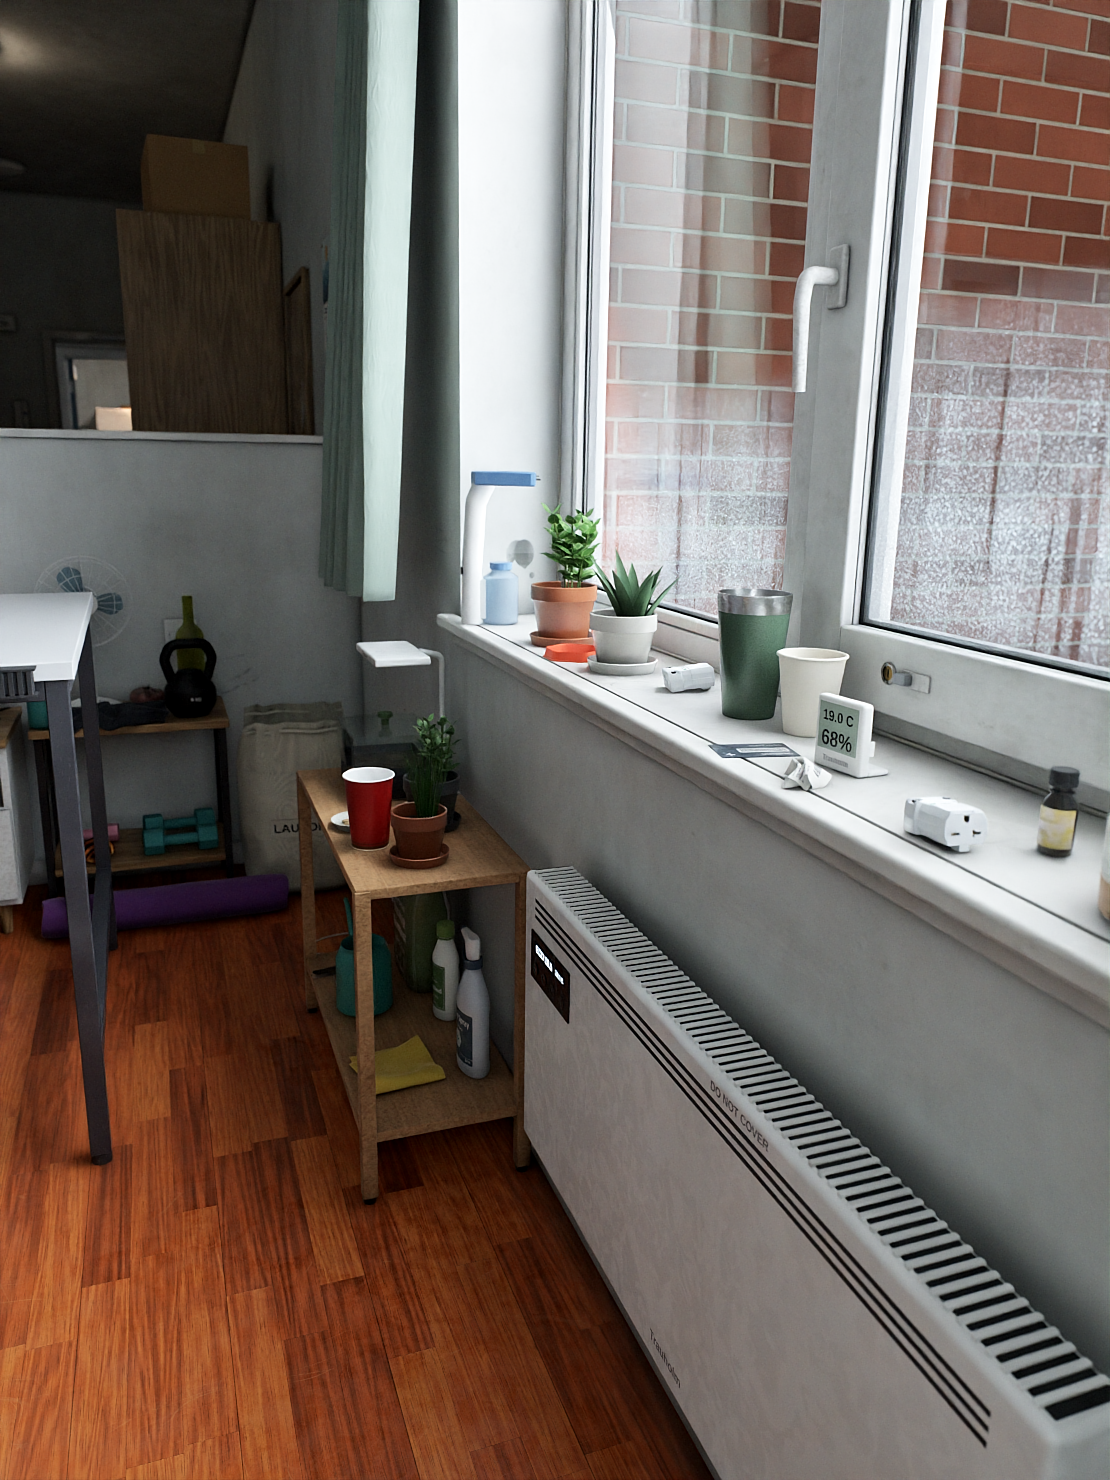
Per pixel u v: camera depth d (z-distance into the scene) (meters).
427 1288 1.600
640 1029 1.201
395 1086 1.862
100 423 13.098
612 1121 1.301
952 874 0.817
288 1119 2.005
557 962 1.443
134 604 3.010
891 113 1.152
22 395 8.307
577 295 2.030
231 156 4.334
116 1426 1.363
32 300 8.185
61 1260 1.644
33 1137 1.940
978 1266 0.791
